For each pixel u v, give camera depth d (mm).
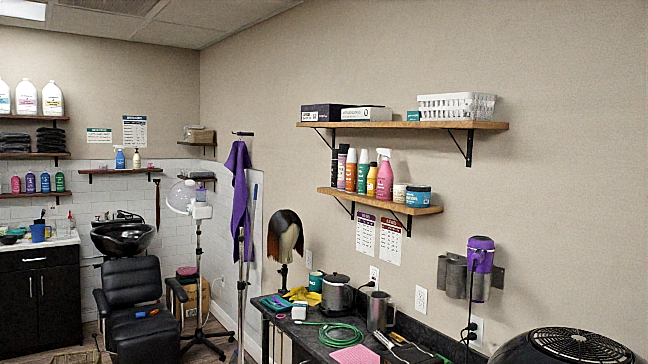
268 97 3087
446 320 1789
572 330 1145
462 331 1616
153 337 2932
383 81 2059
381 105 2078
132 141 4073
